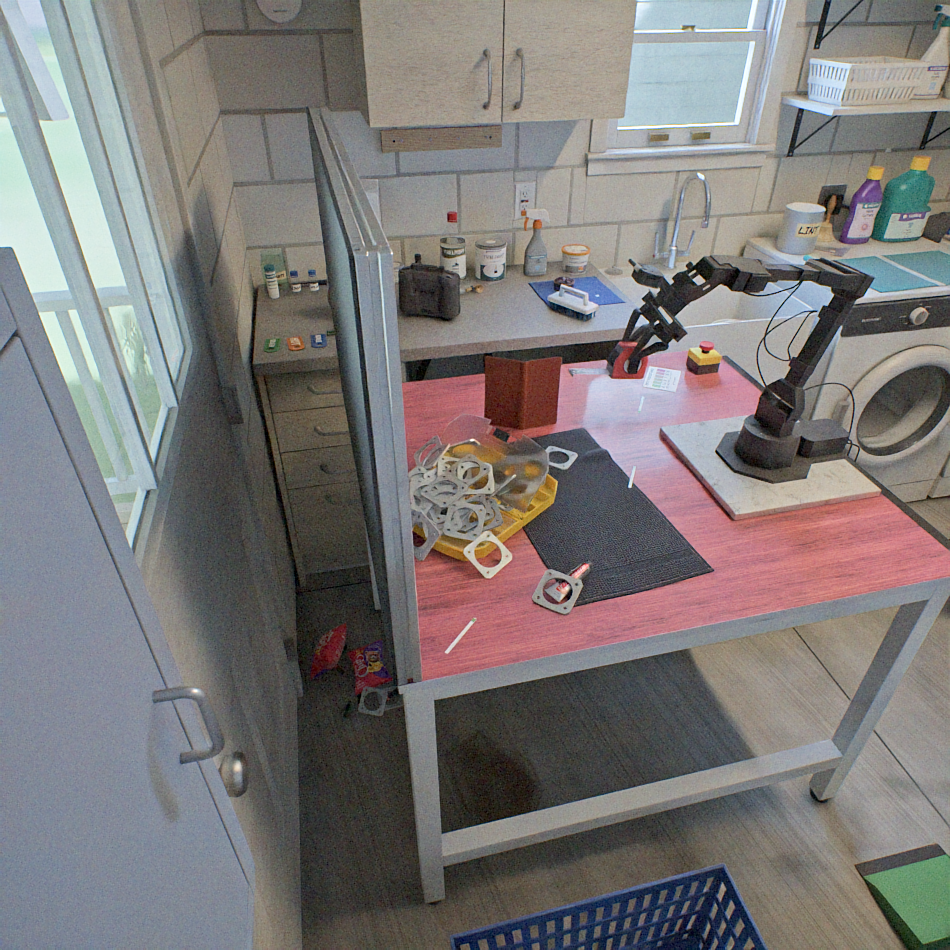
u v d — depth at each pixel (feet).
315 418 6.820
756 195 8.598
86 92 2.729
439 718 6.630
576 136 7.713
